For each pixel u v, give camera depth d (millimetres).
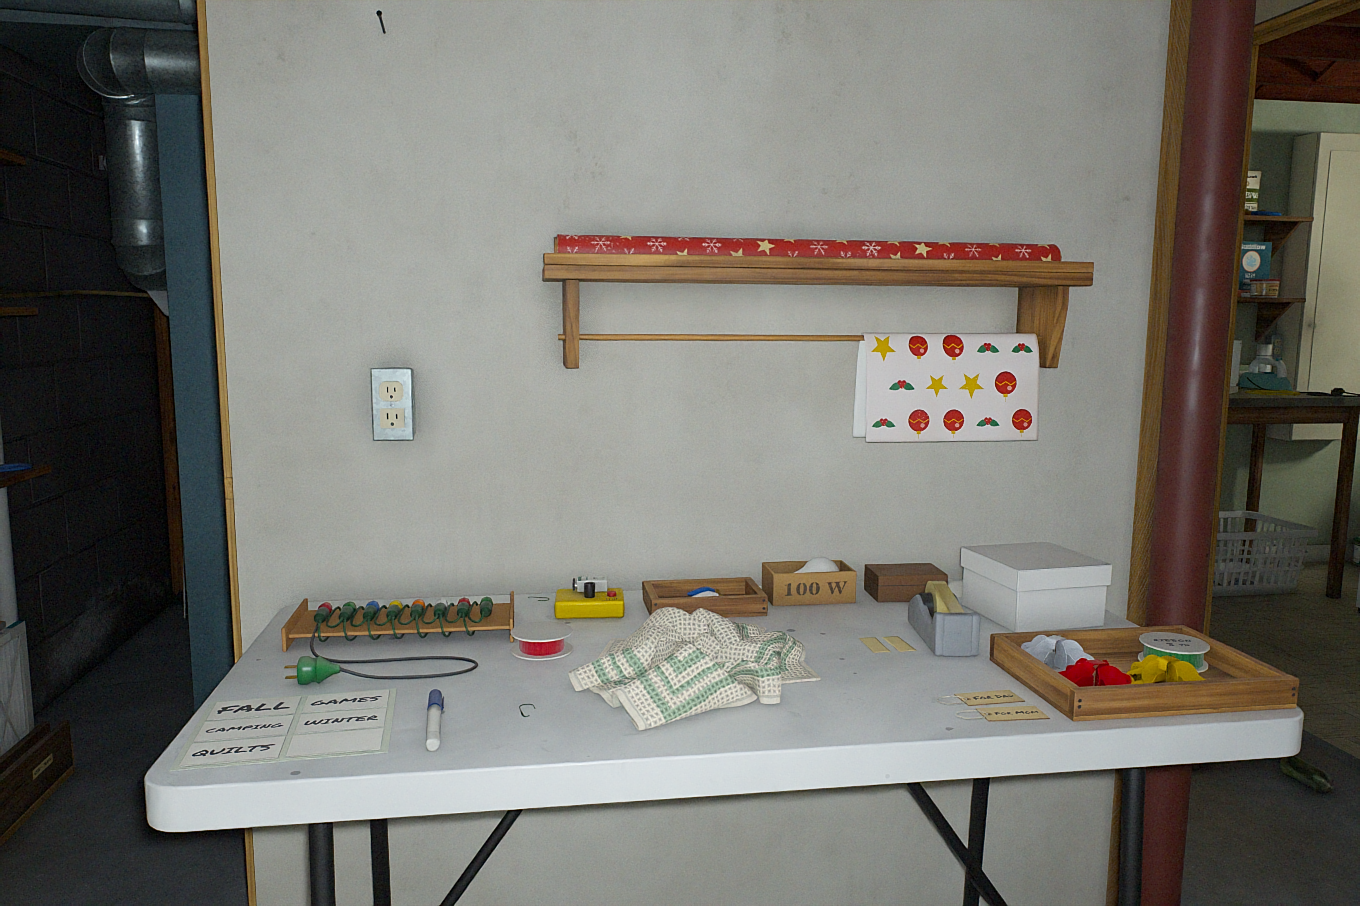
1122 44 1609
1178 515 1630
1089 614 1412
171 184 2682
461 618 1373
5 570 2661
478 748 1005
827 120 1553
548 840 1648
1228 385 3257
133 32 2482
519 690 1161
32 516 2926
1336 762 2684
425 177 1473
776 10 1518
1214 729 1081
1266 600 4232
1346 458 4183
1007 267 1485
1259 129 4555
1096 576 1402
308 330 1478
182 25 2629
